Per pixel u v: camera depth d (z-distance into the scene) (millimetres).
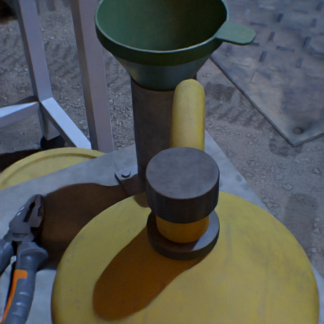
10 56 2290
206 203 352
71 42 2339
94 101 1400
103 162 724
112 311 387
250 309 384
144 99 581
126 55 519
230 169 711
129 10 590
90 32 1288
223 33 525
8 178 1347
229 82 2149
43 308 593
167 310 376
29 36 1636
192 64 531
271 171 1856
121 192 692
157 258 384
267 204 1769
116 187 697
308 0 2481
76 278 416
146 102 582
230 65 2206
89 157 1384
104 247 417
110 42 522
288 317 393
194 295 377
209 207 356
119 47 518
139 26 597
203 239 376
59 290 420
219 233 396
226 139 1955
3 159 1924
